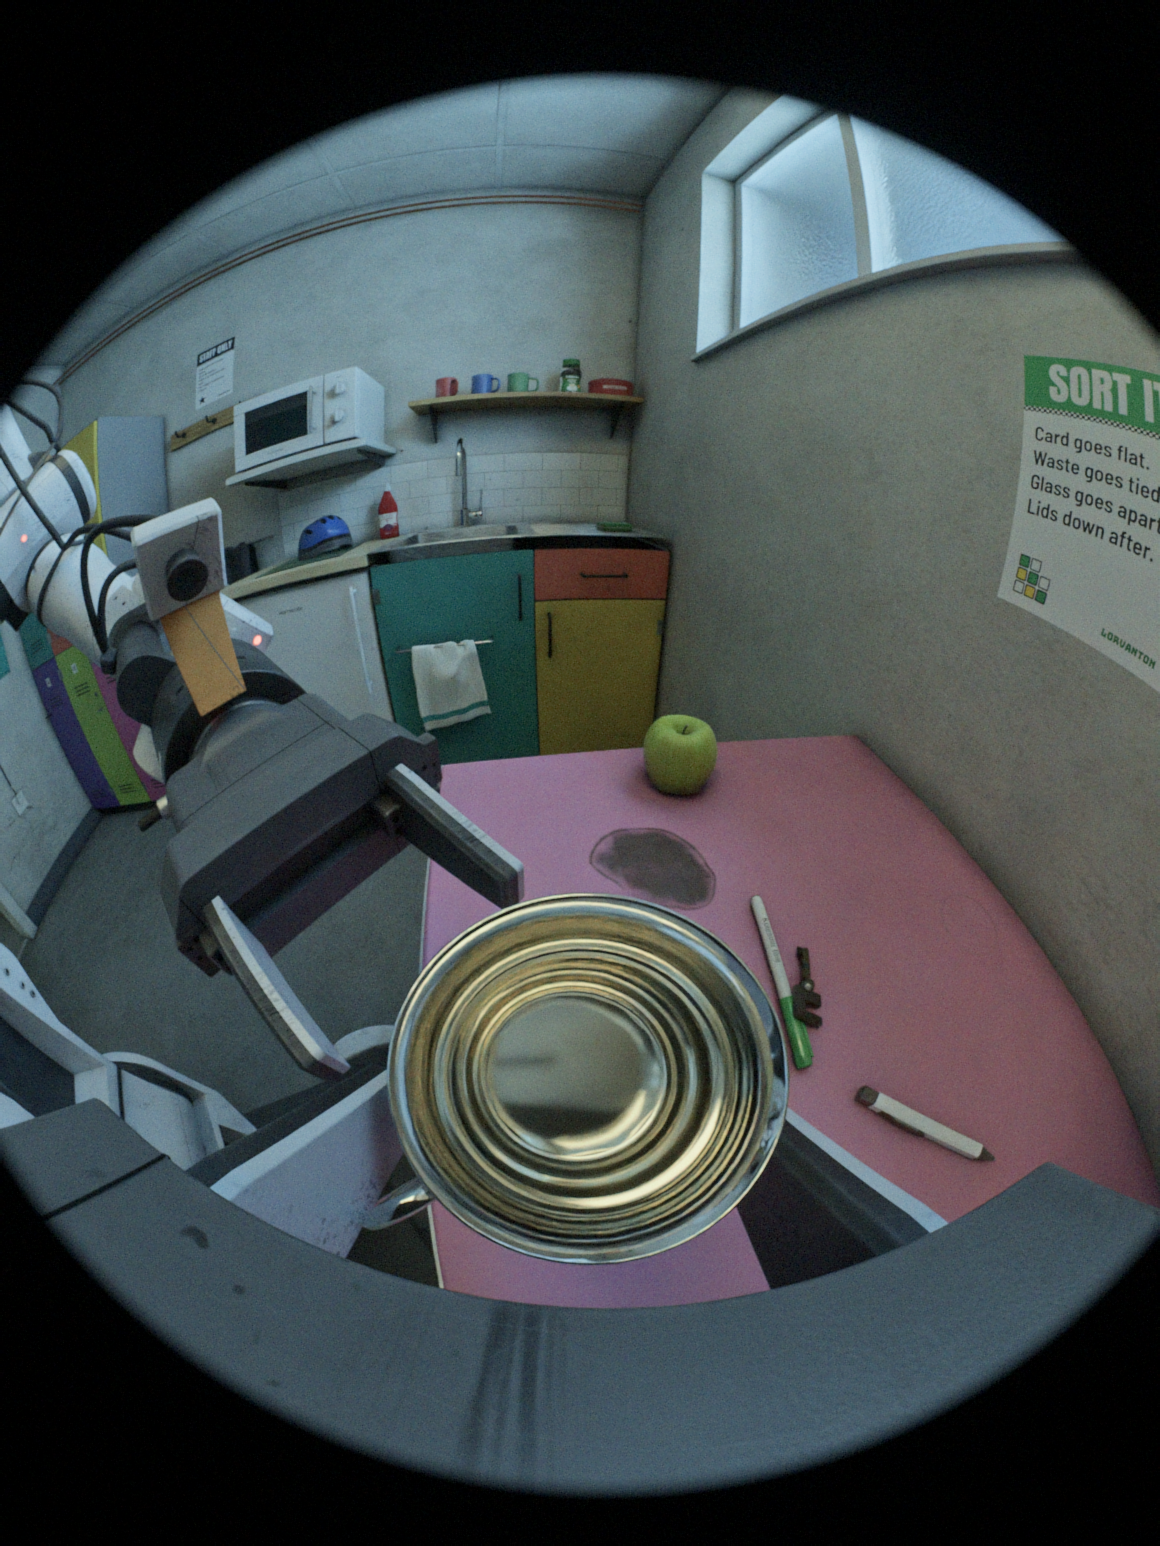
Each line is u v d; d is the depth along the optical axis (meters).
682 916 0.074
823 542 0.564
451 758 1.446
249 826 0.100
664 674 1.391
